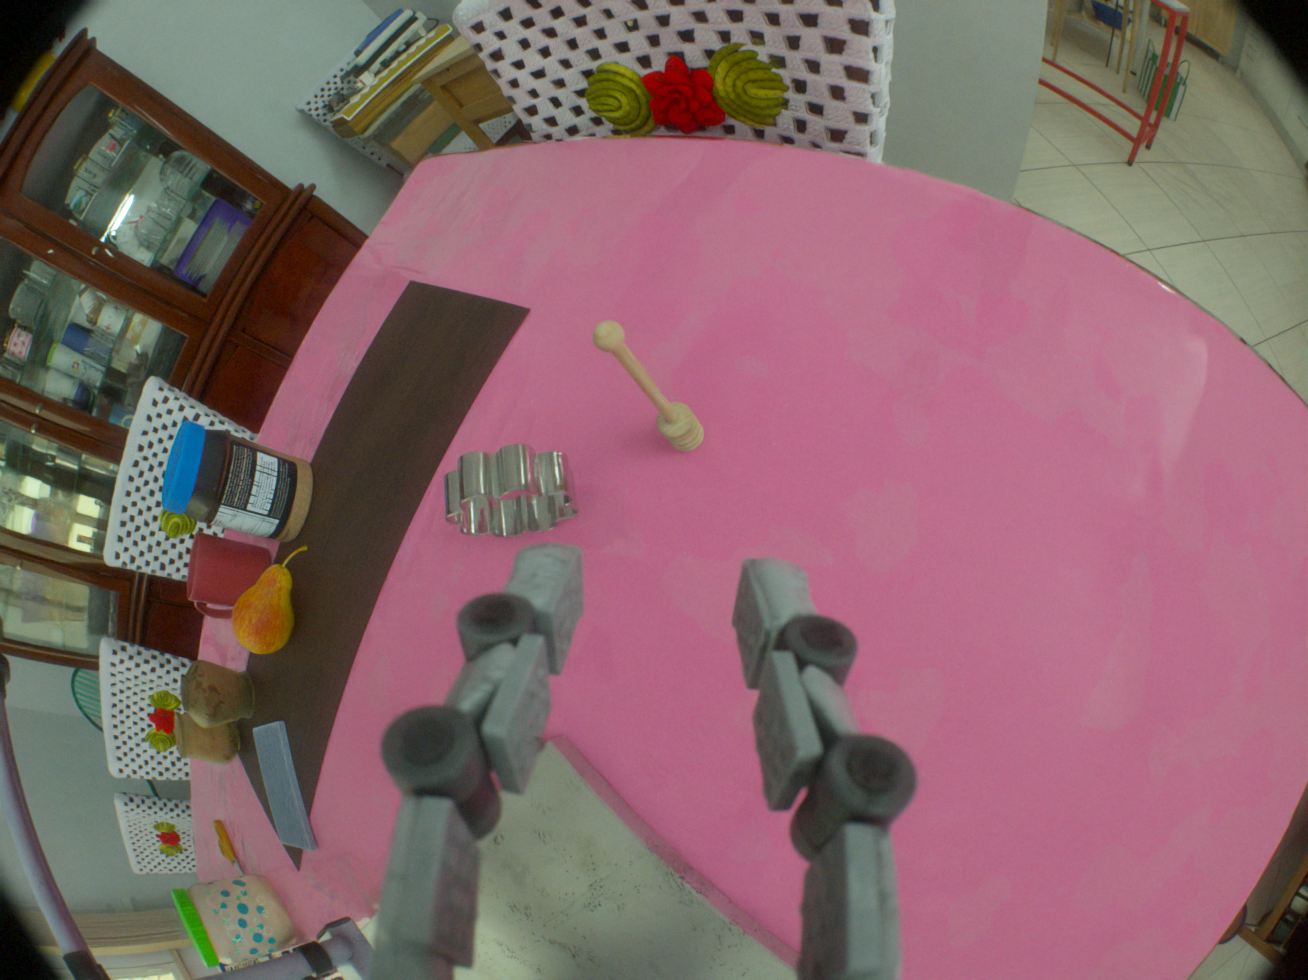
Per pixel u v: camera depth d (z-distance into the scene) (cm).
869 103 23.5
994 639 18.1
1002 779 16.0
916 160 88.1
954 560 19.7
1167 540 14.8
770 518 23.6
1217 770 9.4
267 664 38.6
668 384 27.5
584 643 25.6
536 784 22.4
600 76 32.6
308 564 38.0
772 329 26.0
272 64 68.0
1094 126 82.2
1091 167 82.4
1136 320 16.5
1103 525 16.8
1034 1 27.1
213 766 43.7
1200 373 14.1
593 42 29.0
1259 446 11.4
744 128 33.6
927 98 67.8
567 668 25.6
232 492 31.1
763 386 25.3
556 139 41.6
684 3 22.3
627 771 22.9
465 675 6.1
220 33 40.7
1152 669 13.8
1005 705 17.0
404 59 80.5
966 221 21.6
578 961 18.7
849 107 24.6
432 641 29.8
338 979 25.4
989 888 14.3
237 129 75.0
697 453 25.8
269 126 84.8
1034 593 17.7
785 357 25.3
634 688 24.0
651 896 18.7
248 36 51.2
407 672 30.1
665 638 24.0
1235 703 10.0
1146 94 65.6
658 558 25.2
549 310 32.9
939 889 15.4
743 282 27.4
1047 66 92.7
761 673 7.9
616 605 25.5
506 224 38.6
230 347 89.6
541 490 22.9
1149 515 15.6
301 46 71.5
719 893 18.9
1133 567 15.6
